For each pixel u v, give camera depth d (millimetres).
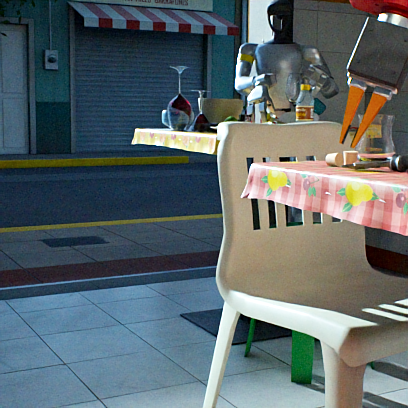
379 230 3882
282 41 3233
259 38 3716
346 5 3794
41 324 2808
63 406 2045
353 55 1115
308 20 3697
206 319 2870
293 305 1468
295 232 1745
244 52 3258
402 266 3742
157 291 3329
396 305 1491
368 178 940
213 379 1666
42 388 2173
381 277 1764
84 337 2656
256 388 2191
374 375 2308
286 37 3254
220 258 1647
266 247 1693
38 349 2520
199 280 3549
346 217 952
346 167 1056
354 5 1173
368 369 2361
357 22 3840
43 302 3122
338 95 3843
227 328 1619
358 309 1450
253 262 1670
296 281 1713
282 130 1753
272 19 3601
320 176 1008
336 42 3795
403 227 862
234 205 1620
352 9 3815
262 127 1719
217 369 1652
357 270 1807
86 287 3390
